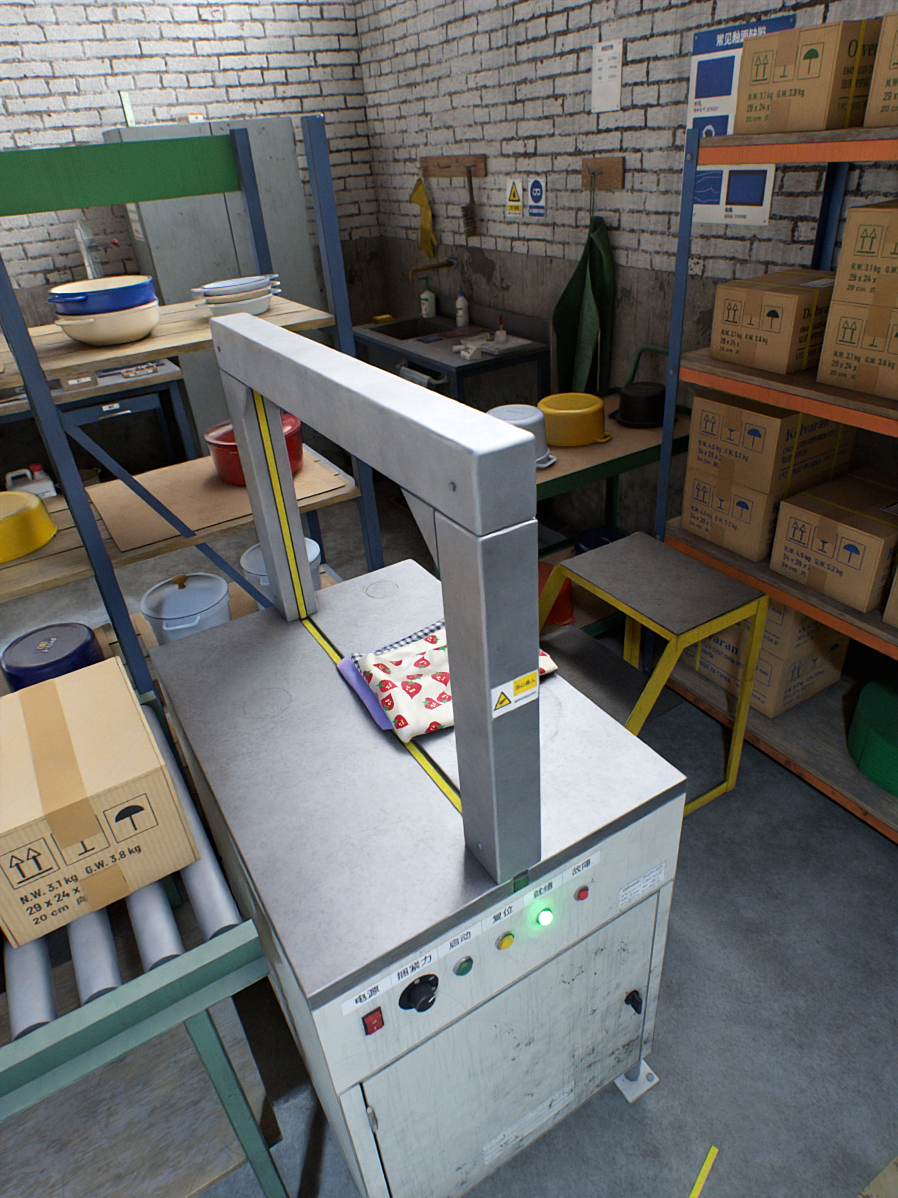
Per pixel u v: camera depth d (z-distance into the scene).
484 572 0.718
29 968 0.913
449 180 3.606
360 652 1.425
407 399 0.799
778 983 1.683
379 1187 1.140
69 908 0.953
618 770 1.117
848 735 2.148
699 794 2.168
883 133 1.393
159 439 4.207
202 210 3.454
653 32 2.396
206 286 1.654
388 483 4.309
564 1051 1.277
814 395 1.688
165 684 1.384
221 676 1.393
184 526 1.637
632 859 1.113
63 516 1.805
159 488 1.902
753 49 1.612
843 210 2.070
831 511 1.832
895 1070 1.515
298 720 1.269
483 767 0.871
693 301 2.601
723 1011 1.640
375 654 1.367
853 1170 1.379
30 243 3.534
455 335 3.595
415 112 3.663
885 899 1.840
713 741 2.346
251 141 3.438
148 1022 0.924
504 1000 1.094
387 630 1.482
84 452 4.036
